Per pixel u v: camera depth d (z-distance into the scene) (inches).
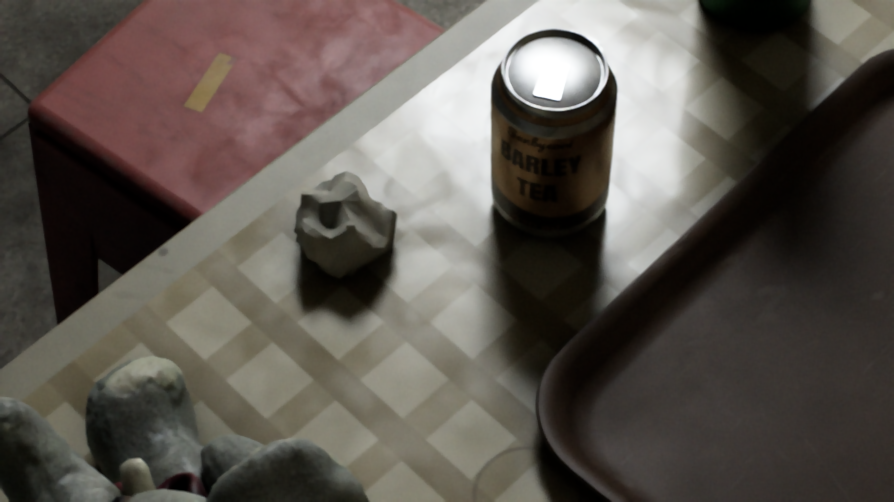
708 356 39.37
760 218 41.26
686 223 41.42
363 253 40.09
